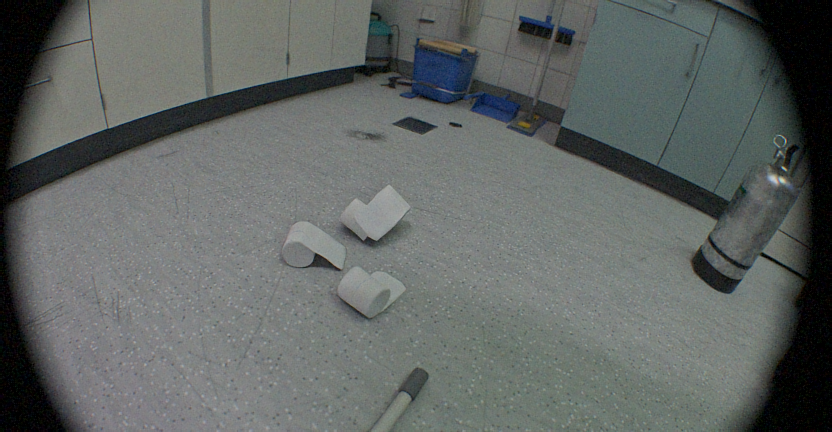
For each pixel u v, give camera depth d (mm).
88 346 437
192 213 782
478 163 1261
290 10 1272
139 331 494
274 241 754
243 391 462
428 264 772
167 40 898
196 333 524
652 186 1410
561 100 1872
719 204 1253
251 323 568
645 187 1392
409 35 2170
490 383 544
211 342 518
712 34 956
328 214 868
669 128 1213
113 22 715
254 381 480
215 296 598
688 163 1222
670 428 473
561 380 559
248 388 468
